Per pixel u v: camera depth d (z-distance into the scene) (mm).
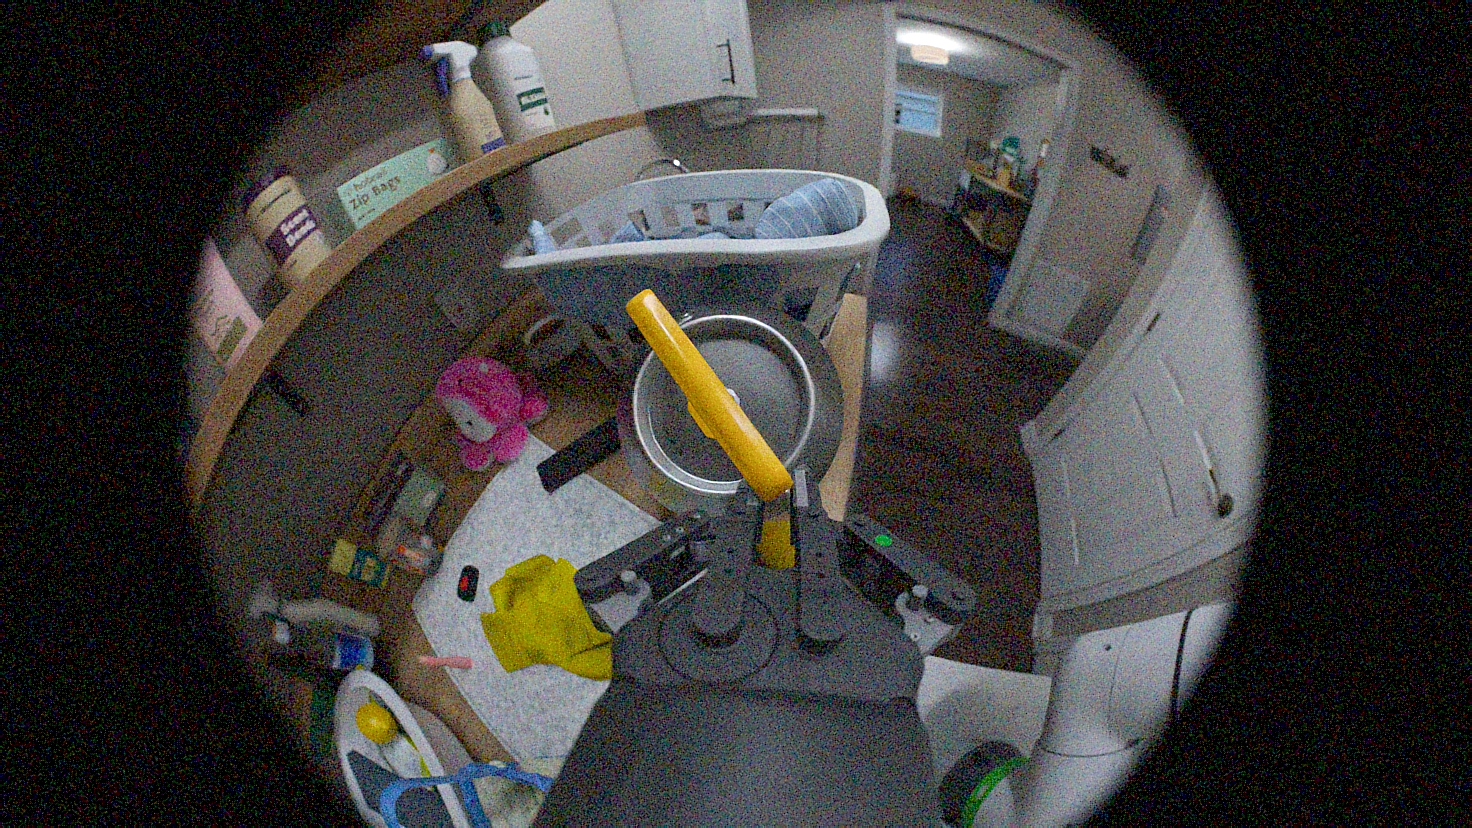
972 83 1965
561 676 247
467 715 199
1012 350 1734
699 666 59
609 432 428
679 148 1035
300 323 94
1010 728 177
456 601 299
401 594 300
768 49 1001
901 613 73
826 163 1544
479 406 383
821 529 108
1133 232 650
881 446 1459
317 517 233
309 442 226
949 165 3311
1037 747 88
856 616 69
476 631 275
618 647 64
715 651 62
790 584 84
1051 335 1641
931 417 1513
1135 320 492
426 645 254
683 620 73
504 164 232
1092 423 770
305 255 109
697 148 1154
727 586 78
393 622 267
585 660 259
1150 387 433
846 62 942
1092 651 105
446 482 433
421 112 220
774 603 78
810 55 971
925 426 1486
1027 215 2127
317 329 217
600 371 541
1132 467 498
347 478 305
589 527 362
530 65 230
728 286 260
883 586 90
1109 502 590
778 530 289
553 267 276
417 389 445
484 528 370
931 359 1765
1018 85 1295
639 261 244
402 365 403
